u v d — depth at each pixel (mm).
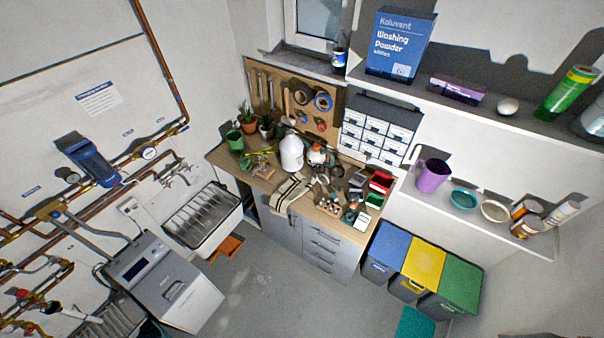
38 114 909
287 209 1551
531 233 1062
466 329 1548
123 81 1103
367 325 1807
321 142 1732
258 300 1916
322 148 1614
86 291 1375
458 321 1693
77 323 1410
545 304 1043
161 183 1410
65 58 923
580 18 734
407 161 1428
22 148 910
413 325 1802
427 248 1704
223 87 1640
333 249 1562
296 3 1310
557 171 1033
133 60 1103
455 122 1133
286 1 1307
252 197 2347
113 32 1014
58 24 871
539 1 756
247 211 2177
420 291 1635
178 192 1666
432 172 1298
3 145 865
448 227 1590
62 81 928
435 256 1667
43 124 933
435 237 1722
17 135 885
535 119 854
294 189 1531
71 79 948
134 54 1097
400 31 887
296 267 2083
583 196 1040
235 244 2213
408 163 1433
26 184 962
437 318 1773
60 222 1067
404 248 1704
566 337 857
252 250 2181
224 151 1763
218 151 1763
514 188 1182
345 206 1458
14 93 837
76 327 1436
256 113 1895
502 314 1282
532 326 1056
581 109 865
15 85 831
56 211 1010
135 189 1375
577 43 769
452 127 1156
